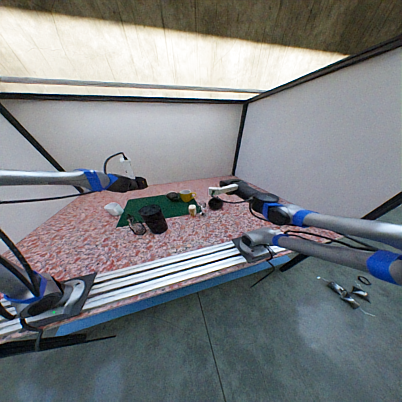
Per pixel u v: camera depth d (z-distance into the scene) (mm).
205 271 426
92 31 734
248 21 857
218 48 908
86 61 802
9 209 619
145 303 763
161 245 565
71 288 365
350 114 505
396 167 437
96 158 997
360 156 509
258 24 877
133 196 1056
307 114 642
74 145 902
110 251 545
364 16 987
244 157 1221
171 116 938
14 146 718
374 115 452
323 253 236
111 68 847
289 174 823
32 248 577
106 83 610
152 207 607
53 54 754
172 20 777
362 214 549
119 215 801
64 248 570
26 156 766
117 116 855
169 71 925
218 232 628
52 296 294
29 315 271
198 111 962
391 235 158
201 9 776
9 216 612
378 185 486
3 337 315
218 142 1177
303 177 744
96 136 900
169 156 1144
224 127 1097
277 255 498
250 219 714
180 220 729
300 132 695
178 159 1188
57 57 765
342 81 502
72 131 846
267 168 985
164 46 839
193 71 957
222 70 995
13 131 734
